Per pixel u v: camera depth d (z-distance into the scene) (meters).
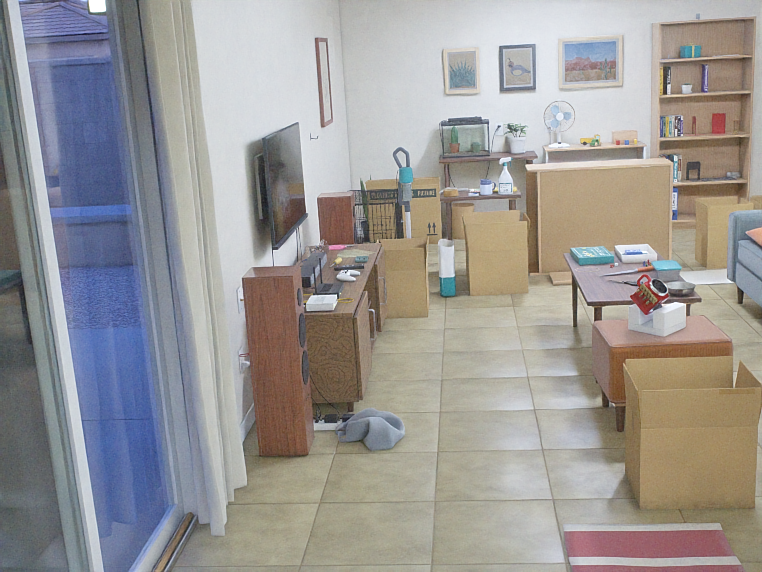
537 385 4.736
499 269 6.441
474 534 3.333
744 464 3.360
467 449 4.037
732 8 8.041
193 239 3.160
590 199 6.792
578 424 4.228
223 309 3.509
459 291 6.637
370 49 8.379
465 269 7.276
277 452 4.074
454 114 8.463
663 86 8.175
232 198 4.264
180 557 3.299
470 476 3.783
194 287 3.181
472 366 5.074
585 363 5.014
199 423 3.223
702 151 8.325
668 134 8.163
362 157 8.631
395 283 6.007
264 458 4.071
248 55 4.692
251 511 3.602
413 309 6.042
